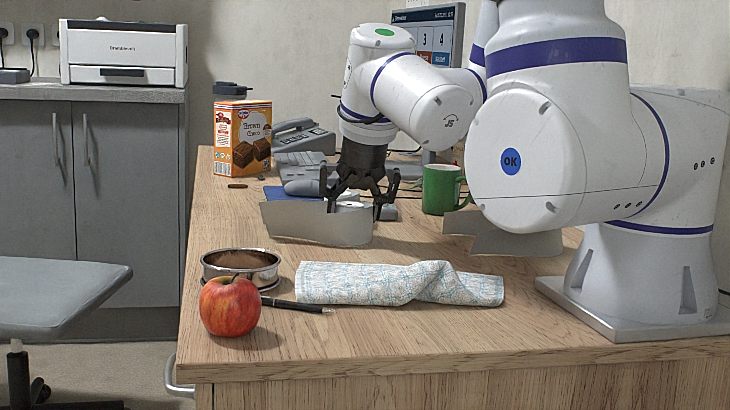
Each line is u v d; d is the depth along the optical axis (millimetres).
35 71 2719
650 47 1195
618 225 899
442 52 1710
